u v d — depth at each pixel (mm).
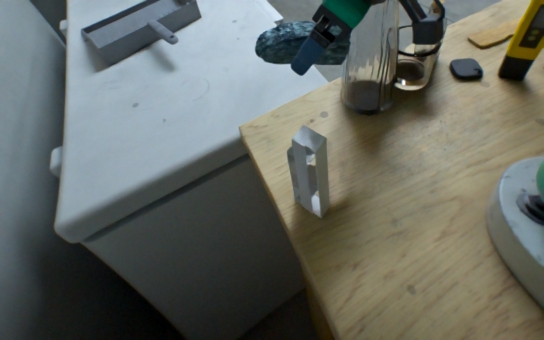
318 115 494
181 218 593
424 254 345
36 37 987
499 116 455
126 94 664
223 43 751
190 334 858
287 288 1023
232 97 618
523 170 350
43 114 825
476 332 308
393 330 309
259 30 771
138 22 859
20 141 702
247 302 933
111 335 795
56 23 1136
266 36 341
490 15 617
